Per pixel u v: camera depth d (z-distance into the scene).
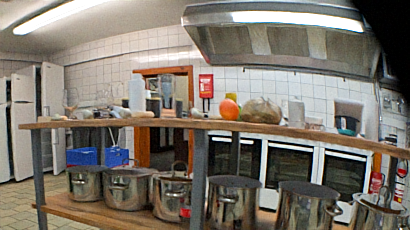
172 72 3.424
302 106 0.845
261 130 0.711
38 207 1.533
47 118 1.398
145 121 0.949
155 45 3.429
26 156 4.096
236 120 1.059
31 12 2.547
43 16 2.558
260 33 2.291
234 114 0.892
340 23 1.384
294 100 0.869
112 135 4.032
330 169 2.317
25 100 3.892
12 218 2.529
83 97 4.559
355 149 1.766
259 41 2.382
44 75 3.902
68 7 2.335
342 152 1.865
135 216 1.321
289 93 2.539
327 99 2.249
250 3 1.984
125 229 1.174
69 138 4.983
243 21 2.004
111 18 2.972
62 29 3.313
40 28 3.163
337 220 2.017
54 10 2.442
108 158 2.902
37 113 4.796
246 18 1.973
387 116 1.752
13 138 3.799
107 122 1.051
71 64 4.471
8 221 2.452
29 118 4.059
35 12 2.565
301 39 2.040
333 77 2.114
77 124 1.148
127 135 4.145
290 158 2.604
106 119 1.052
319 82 2.254
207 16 2.203
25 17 2.676
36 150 1.437
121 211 1.396
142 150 4.117
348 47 1.705
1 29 2.951
